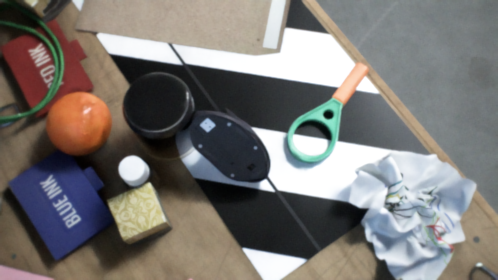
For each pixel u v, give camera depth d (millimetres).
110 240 726
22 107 787
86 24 824
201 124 683
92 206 724
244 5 827
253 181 715
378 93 780
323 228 723
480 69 1775
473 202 731
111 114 781
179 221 732
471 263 707
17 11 837
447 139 1704
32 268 717
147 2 833
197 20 822
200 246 721
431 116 1729
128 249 722
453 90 1755
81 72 785
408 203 702
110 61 807
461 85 1759
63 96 728
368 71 782
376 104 775
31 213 723
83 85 779
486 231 719
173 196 742
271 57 802
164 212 717
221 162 703
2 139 773
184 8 828
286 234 721
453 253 711
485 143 1698
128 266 715
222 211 733
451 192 703
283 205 733
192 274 710
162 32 817
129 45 813
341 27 1833
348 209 730
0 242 728
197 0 832
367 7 1855
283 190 740
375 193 708
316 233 721
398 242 712
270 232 722
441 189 704
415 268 692
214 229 727
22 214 739
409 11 1847
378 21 1837
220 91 787
